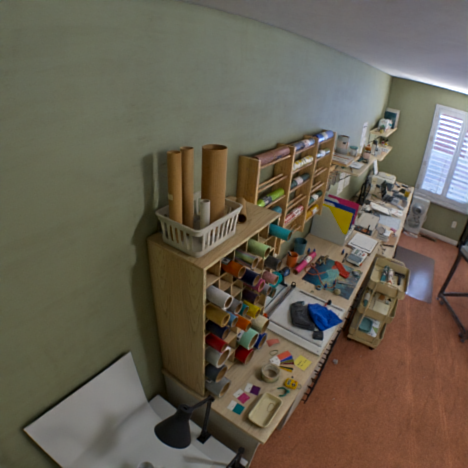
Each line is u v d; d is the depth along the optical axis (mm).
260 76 1237
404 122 4177
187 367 1259
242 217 1187
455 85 2514
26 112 569
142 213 985
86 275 877
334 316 1746
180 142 1008
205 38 905
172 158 859
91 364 1013
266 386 1360
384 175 4304
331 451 1775
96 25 609
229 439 1305
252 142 1377
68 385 944
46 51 545
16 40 482
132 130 831
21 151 594
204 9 846
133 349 1192
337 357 2527
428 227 4545
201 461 1152
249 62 1139
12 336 712
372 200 3818
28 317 743
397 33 845
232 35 999
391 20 686
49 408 894
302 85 1590
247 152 1373
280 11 842
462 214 4081
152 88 827
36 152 625
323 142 1913
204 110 1042
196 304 1005
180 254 962
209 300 1003
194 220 1142
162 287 1102
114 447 1146
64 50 578
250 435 1149
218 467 1132
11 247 648
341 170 2662
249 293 1227
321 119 2001
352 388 2235
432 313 2977
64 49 576
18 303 706
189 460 1153
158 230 1072
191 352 1174
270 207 1766
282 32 1244
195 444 1226
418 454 1657
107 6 606
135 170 896
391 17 653
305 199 2000
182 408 939
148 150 909
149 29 730
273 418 1210
